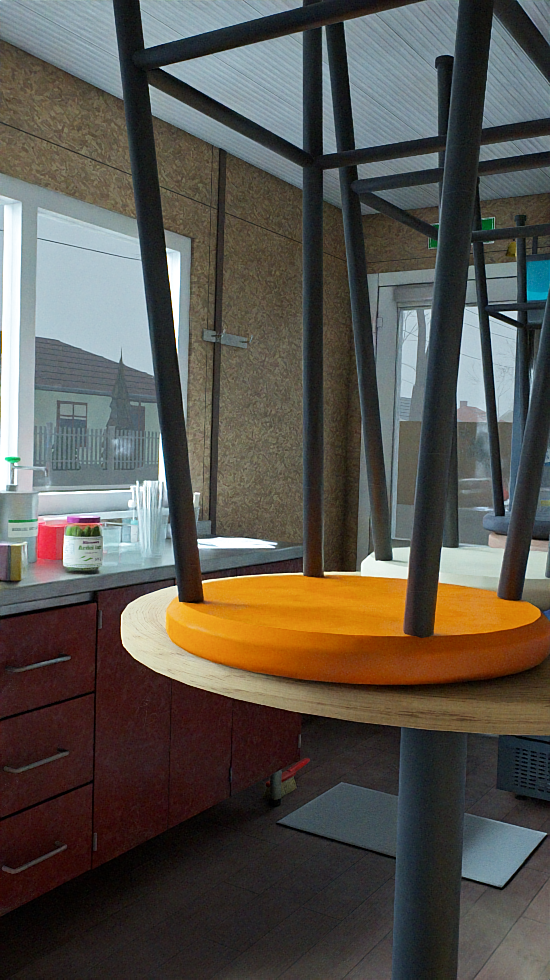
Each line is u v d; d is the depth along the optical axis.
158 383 0.746
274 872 2.640
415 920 0.950
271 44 2.461
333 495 4.200
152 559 2.547
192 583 0.758
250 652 0.662
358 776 3.439
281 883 2.575
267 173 3.604
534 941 2.310
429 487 0.631
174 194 3.131
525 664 0.686
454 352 0.615
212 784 2.713
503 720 0.636
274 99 2.848
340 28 1.043
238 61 2.576
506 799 3.256
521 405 2.144
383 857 2.760
